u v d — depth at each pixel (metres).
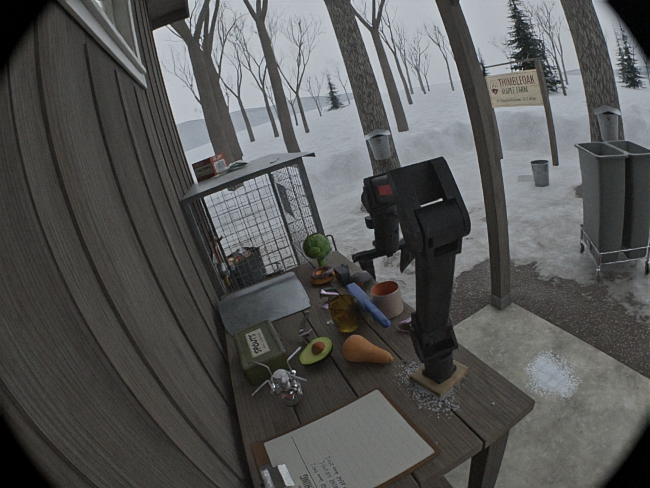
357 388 0.681
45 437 0.132
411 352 0.739
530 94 4.154
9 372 0.126
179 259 0.902
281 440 0.581
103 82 0.561
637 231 1.467
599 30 1.977
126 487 0.190
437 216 0.417
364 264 0.762
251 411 0.686
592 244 1.793
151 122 1.130
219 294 1.484
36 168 0.250
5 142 0.186
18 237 0.196
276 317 1.054
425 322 0.552
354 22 3.771
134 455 0.246
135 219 0.593
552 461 0.861
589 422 0.920
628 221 1.524
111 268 0.412
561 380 1.213
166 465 0.298
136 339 0.394
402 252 0.812
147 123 1.038
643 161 1.272
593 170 1.565
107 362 0.296
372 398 0.634
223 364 0.939
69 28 0.353
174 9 2.059
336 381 0.720
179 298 0.761
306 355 0.797
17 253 0.190
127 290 0.447
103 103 0.546
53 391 0.176
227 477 0.462
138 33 1.185
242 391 0.760
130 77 0.875
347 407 0.629
